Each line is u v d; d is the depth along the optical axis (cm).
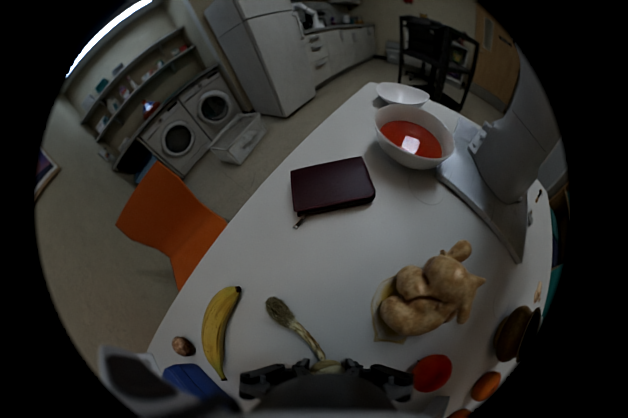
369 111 31.6
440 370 5.6
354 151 27.0
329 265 19.5
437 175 19.9
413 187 21.1
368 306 15.8
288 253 21.6
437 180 20.3
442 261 10.4
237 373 13.7
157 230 49.7
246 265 22.2
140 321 31.2
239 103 175.9
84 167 36.8
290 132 149.9
